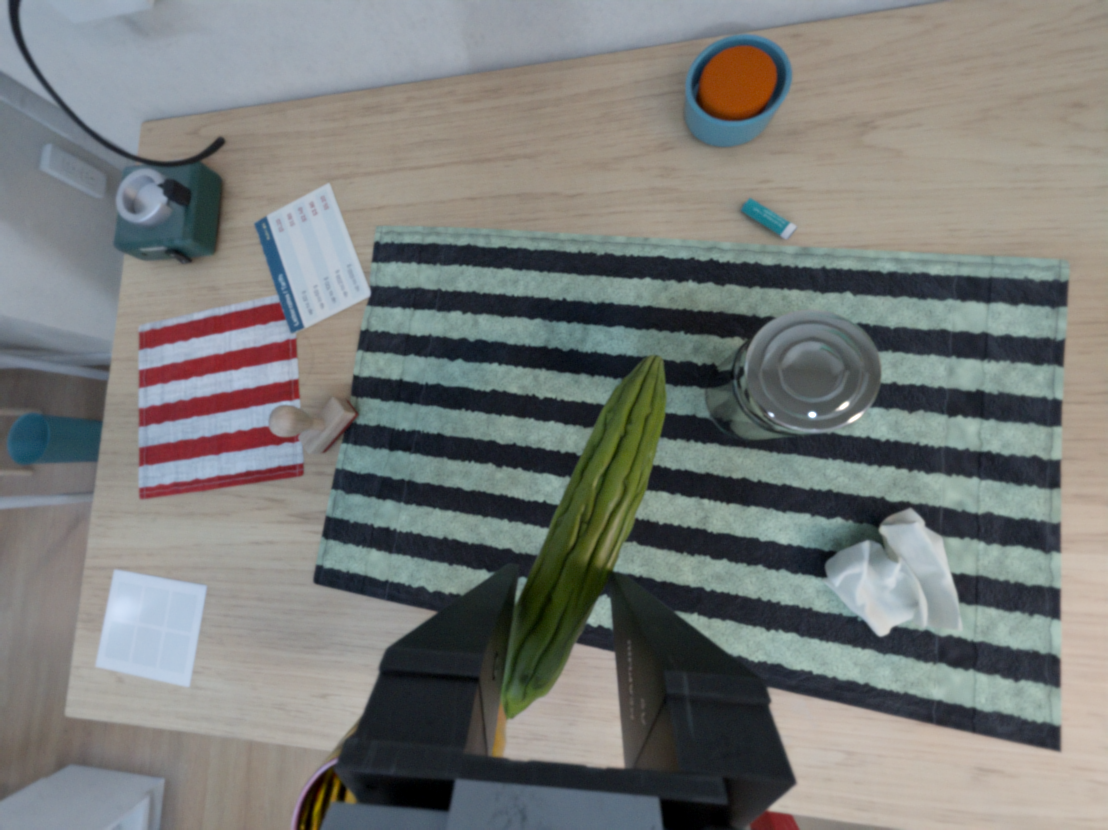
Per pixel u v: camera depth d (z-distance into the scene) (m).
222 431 0.354
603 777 0.077
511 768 0.077
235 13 0.313
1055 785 0.238
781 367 0.197
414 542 0.312
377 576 0.314
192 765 1.247
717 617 0.273
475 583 0.302
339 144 0.368
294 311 0.353
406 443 0.322
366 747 0.079
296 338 0.353
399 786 0.080
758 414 0.204
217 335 0.365
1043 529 0.249
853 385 0.191
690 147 0.315
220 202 0.383
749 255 0.295
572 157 0.330
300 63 0.352
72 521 1.417
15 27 0.239
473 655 0.096
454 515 0.310
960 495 0.258
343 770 0.076
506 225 0.333
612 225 0.318
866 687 0.255
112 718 0.342
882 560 0.239
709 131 0.296
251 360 0.357
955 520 0.257
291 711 0.317
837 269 0.285
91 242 1.160
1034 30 0.284
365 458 0.327
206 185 0.364
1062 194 0.271
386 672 0.093
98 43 0.337
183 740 1.261
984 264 0.270
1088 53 0.277
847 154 0.296
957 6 0.295
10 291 1.004
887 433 0.269
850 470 0.270
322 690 0.315
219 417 0.356
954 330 0.269
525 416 0.309
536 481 0.302
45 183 1.068
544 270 0.320
